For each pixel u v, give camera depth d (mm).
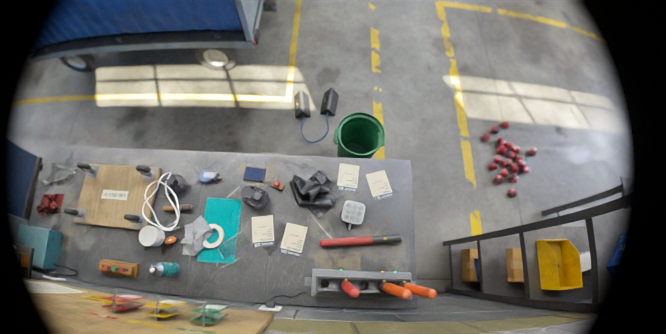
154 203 1382
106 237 1320
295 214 1369
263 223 1353
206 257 1297
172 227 1336
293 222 1357
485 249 1662
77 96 2661
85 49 2250
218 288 1253
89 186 1384
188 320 703
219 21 2080
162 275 1139
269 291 1252
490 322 896
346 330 810
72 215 1243
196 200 1390
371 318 1008
